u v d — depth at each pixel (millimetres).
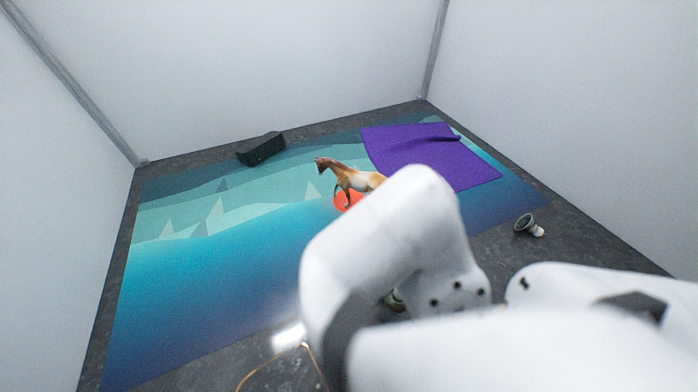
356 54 817
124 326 451
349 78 864
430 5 806
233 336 437
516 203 642
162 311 468
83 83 597
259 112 817
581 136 579
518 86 678
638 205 522
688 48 407
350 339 100
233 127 816
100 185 586
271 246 563
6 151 398
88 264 484
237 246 564
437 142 829
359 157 782
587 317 66
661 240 505
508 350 64
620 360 54
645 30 443
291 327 447
